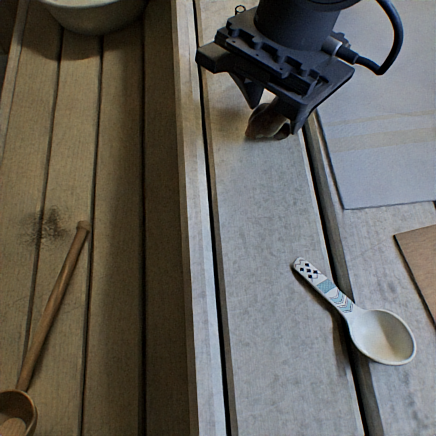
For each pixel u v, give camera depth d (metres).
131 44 1.183
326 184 0.437
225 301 0.388
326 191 0.435
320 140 0.459
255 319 0.379
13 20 1.780
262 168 0.447
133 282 0.881
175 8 0.563
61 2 1.267
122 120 1.068
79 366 0.815
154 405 0.777
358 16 0.532
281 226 0.417
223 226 0.420
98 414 0.774
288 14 0.320
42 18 1.246
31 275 0.902
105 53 1.172
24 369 0.771
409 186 0.427
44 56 1.178
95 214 0.956
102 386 0.795
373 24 0.523
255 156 0.454
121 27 1.194
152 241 0.920
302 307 0.382
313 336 0.370
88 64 1.157
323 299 0.384
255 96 0.443
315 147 0.460
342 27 0.523
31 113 1.091
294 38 0.329
